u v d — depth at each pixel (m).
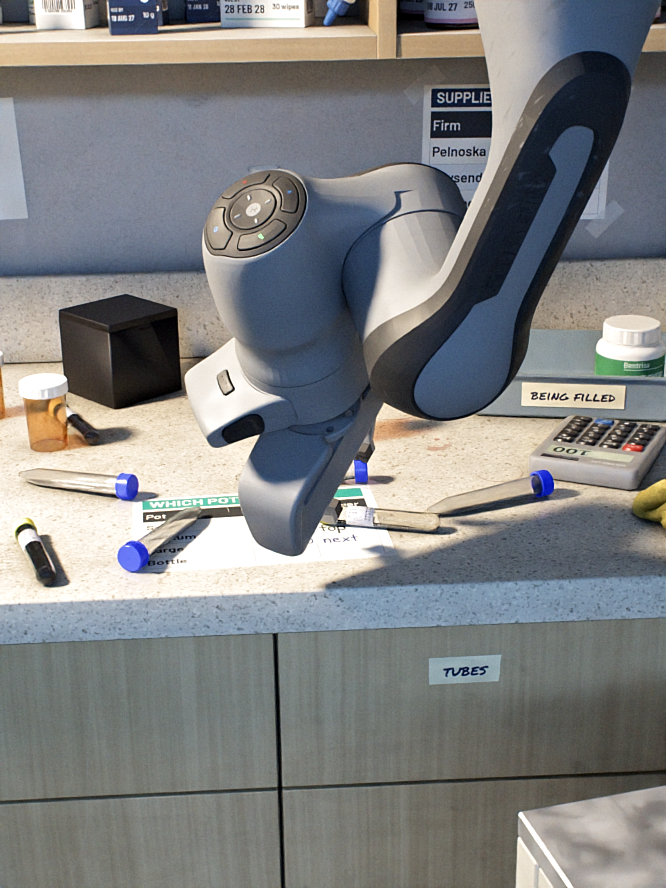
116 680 1.132
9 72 1.545
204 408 1.016
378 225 0.916
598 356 1.448
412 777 1.181
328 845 1.201
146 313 1.494
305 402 0.994
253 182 0.910
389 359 0.875
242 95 1.567
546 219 0.821
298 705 1.150
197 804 1.179
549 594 1.111
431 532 1.193
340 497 1.263
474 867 1.217
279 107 1.573
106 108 1.564
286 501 1.023
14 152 1.574
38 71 1.546
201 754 1.162
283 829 1.194
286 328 0.929
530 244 0.829
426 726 1.164
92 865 1.195
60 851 1.188
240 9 1.422
